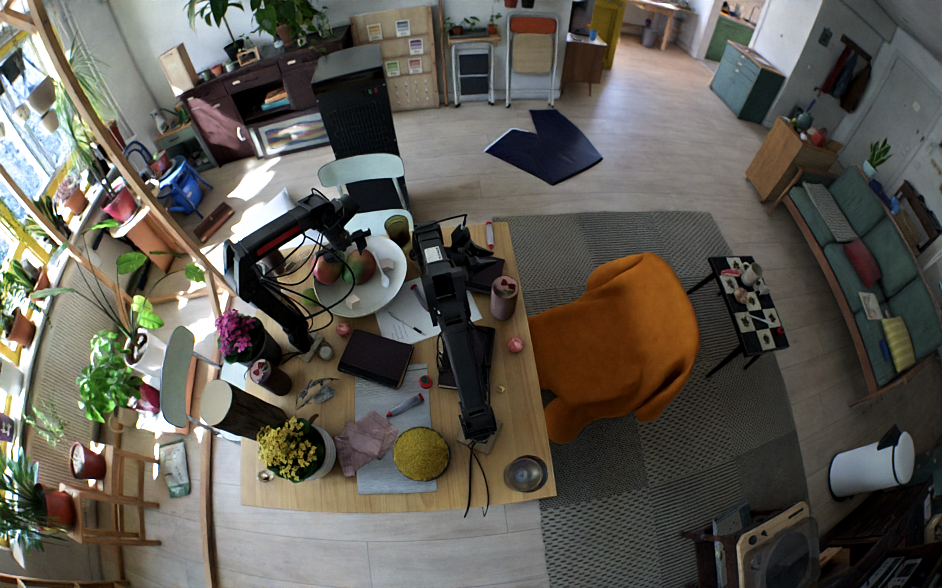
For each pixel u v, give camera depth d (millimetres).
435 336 1049
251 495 811
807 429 1526
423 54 2384
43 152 957
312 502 818
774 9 2101
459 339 774
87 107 651
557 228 2192
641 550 1327
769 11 2190
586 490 1486
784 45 2249
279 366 1000
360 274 1062
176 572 1154
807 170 1833
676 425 1610
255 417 746
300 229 757
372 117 1440
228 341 835
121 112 1638
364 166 1428
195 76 1820
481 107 2873
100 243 1598
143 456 1335
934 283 1507
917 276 1185
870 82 1913
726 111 3158
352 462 872
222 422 640
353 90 1291
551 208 2280
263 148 2534
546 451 893
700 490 1440
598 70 2732
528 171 2440
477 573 1319
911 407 1438
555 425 1351
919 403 1433
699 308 1925
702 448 1543
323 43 1901
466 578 1307
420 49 2345
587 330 1355
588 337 1341
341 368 972
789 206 2096
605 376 1267
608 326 1349
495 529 1418
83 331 1417
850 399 1575
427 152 2563
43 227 963
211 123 2222
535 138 2629
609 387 1244
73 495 762
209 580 1145
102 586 784
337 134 1461
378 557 1345
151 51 1630
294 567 1286
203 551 1221
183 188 2206
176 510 1340
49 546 640
